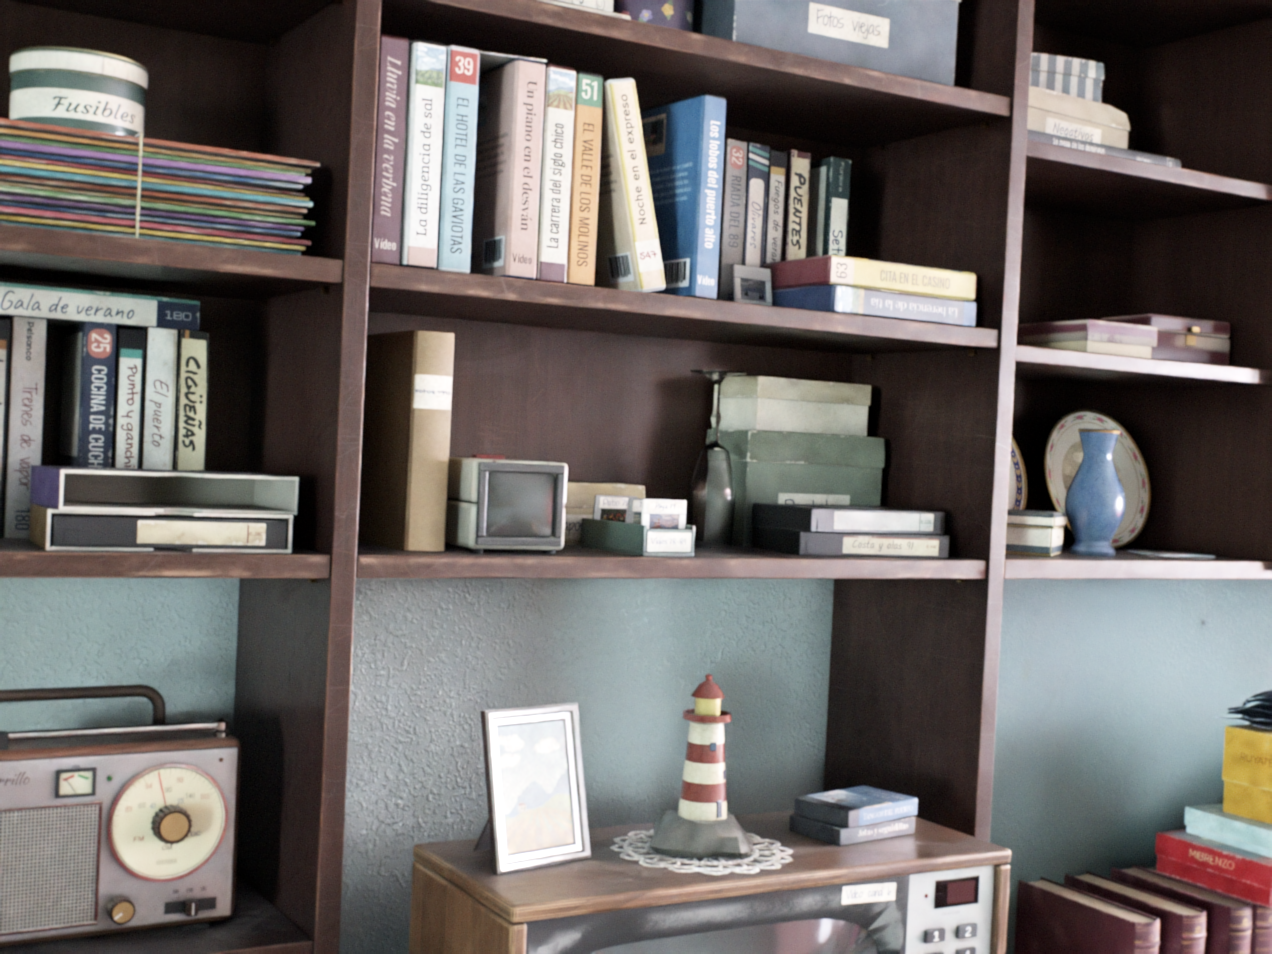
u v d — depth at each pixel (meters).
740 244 1.710
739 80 1.601
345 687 1.352
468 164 1.404
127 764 1.319
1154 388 2.116
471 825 1.723
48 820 1.285
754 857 1.459
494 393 1.693
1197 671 2.293
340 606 1.346
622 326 1.656
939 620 1.780
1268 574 1.943
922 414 1.816
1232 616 2.326
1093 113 1.883
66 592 1.499
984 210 1.736
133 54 1.490
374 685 1.660
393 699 1.671
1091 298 2.130
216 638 1.573
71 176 1.242
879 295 1.637
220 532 1.315
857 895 1.459
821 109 1.715
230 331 1.547
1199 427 2.050
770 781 1.922
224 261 1.286
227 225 1.302
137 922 1.329
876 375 1.890
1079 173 1.821
